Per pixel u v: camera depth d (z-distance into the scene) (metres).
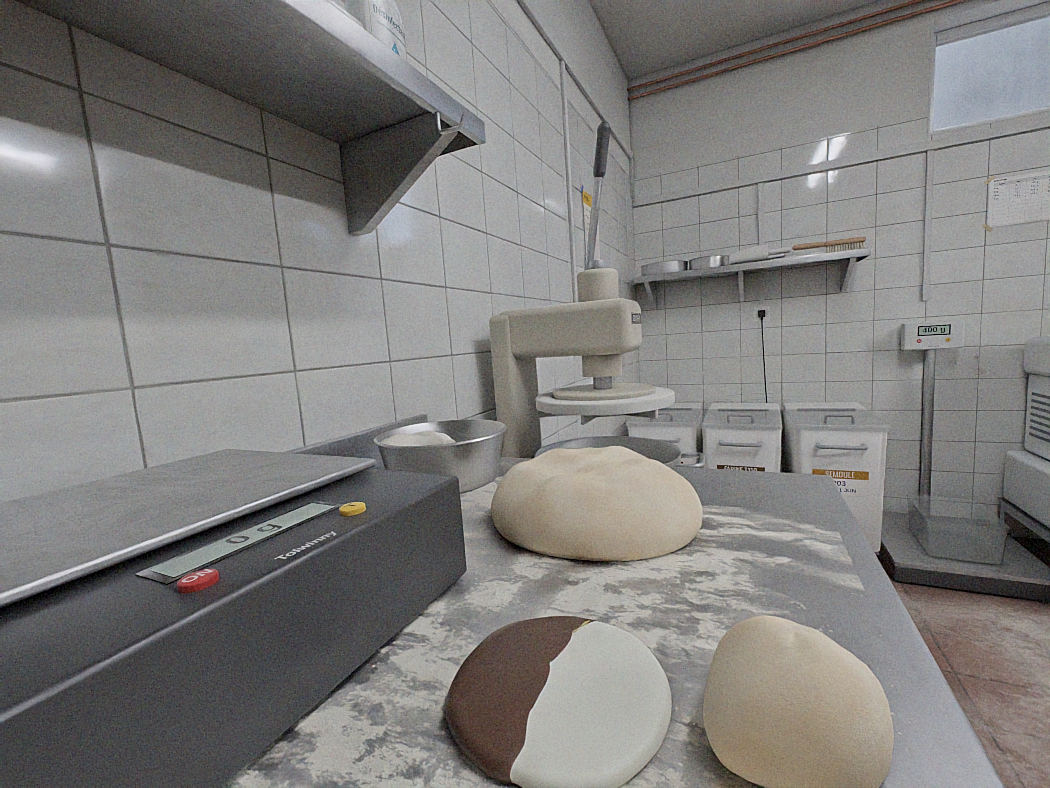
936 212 2.141
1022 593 1.704
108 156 0.483
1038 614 1.622
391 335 0.865
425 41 0.967
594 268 1.024
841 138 2.256
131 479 0.425
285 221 0.668
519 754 0.225
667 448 1.133
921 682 0.264
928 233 2.153
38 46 0.436
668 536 0.429
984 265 2.094
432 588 0.370
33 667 0.180
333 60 0.541
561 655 0.289
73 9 0.438
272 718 0.245
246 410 0.613
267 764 0.241
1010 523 2.109
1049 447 1.901
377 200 0.737
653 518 0.431
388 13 0.653
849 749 0.191
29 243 0.429
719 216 2.536
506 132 1.295
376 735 0.254
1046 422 1.918
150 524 0.300
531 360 1.178
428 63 0.975
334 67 0.554
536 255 1.467
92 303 0.470
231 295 0.597
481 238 1.163
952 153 2.089
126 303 0.496
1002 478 2.168
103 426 0.477
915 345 2.163
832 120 2.262
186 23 0.466
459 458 0.638
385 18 0.646
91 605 0.225
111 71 0.486
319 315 0.720
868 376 2.340
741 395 2.614
